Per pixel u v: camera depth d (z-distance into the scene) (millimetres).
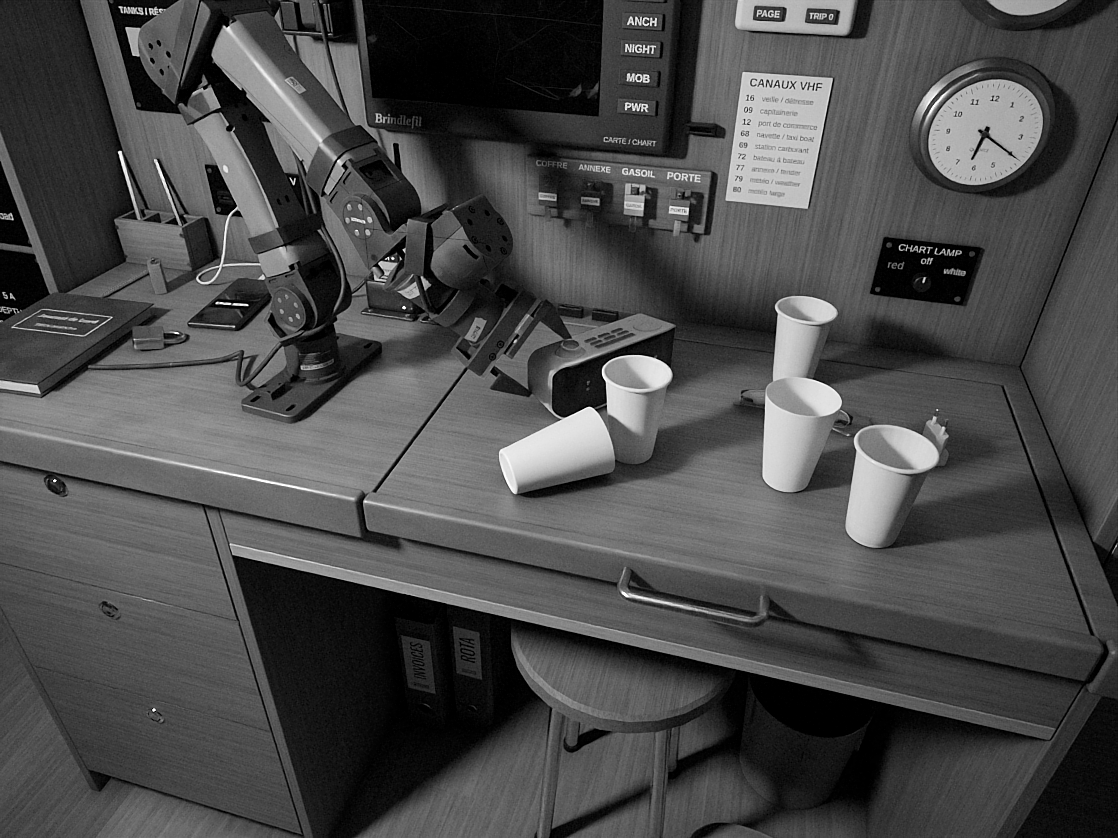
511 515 756
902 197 941
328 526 784
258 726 1087
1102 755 878
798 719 1466
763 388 956
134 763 1256
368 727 1367
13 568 1038
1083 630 649
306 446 843
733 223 1012
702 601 738
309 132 742
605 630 795
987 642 642
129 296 1139
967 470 827
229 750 1146
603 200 1031
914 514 766
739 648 758
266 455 829
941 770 996
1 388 924
